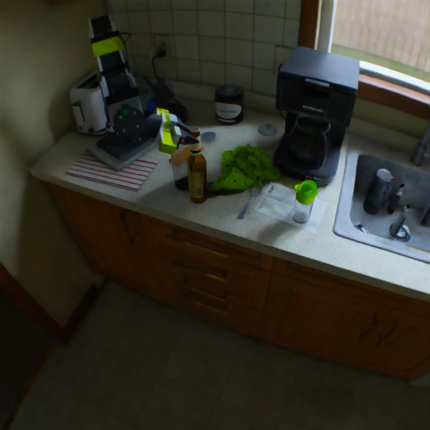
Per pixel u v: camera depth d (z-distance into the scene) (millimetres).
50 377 1361
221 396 1352
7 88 818
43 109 1013
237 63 1117
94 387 1353
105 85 609
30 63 868
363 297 882
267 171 982
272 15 925
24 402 1243
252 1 909
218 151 1052
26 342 1478
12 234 1036
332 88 709
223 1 943
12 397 1248
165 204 899
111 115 619
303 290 973
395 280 723
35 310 1222
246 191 928
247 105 1224
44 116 1031
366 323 978
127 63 637
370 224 1063
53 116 1075
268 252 825
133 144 1037
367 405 1269
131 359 1467
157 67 1254
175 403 1325
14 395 1258
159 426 1245
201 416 1285
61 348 1478
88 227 1261
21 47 799
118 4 1065
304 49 848
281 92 771
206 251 1022
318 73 726
